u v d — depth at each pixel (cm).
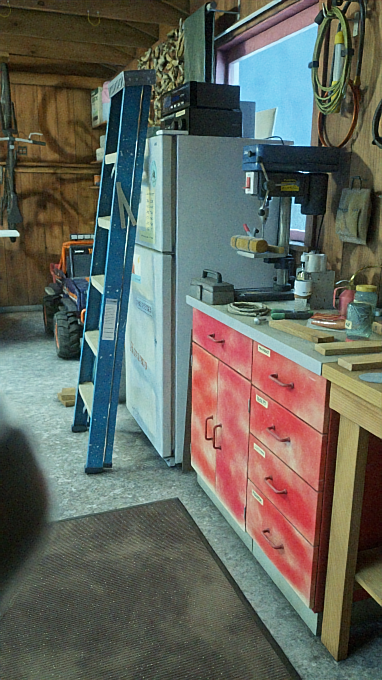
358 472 156.0
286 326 187.8
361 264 238.5
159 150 247.6
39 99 600.6
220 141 254.4
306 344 173.4
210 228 262.9
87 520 242.4
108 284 267.0
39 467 18.6
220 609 192.1
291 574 186.1
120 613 189.6
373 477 173.1
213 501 258.1
